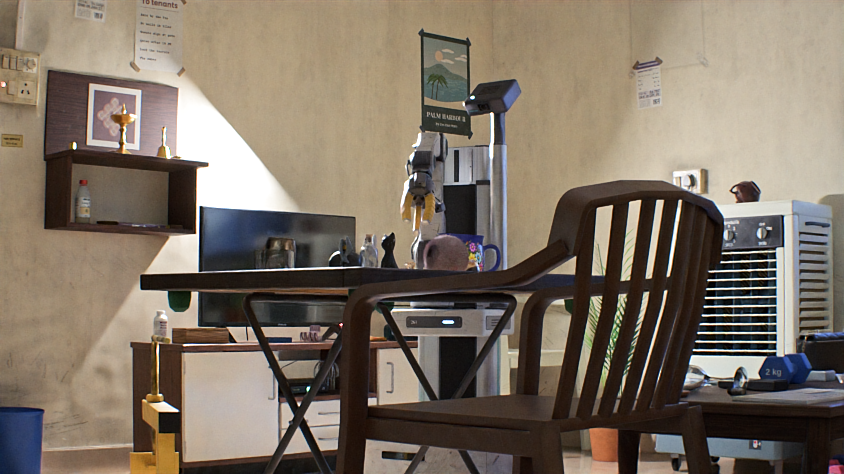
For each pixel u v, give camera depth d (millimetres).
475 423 1917
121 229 3950
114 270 4117
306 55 4792
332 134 4872
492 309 3660
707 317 4358
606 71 5108
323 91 4848
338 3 4926
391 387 4458
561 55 5295
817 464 2078
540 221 5339
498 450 1867
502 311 3645
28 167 3888
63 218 3817
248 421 4016
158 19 4289
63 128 3979
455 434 1932
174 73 4334
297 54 4759
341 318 4582
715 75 4701
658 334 1987
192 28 4398
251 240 4296
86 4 4069
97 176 4084
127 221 4165
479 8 5549
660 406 2055
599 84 5133
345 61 4940
